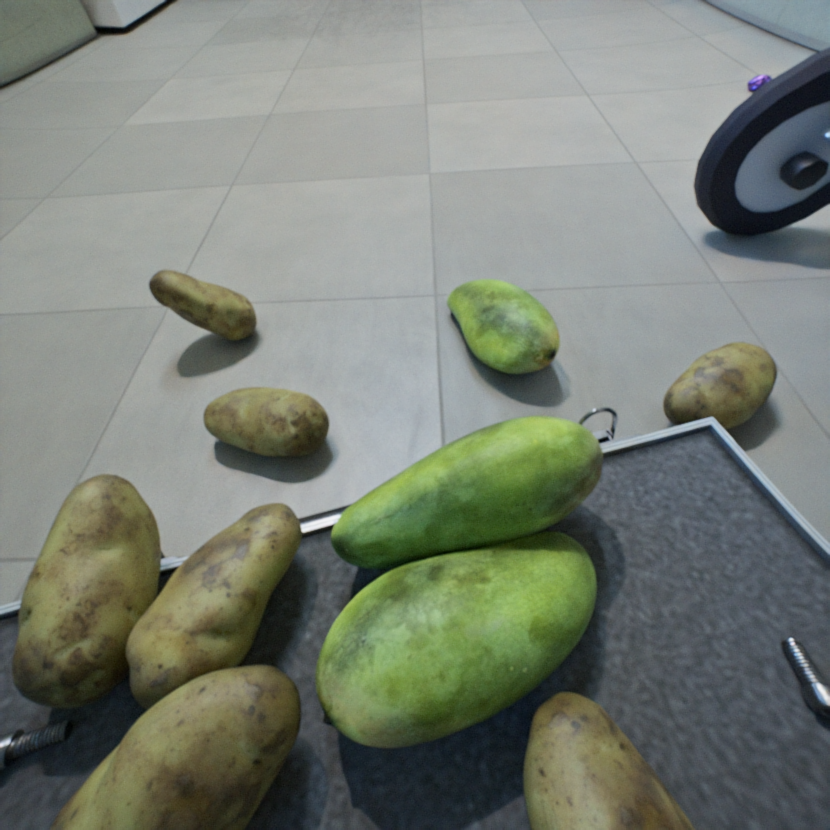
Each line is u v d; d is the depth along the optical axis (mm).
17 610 279
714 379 394
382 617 210
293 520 266
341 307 561
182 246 671
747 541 280
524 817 208
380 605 215
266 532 253
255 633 241
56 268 657
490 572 225
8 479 429
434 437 429
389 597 218
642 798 176
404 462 414
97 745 235
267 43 1390
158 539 272
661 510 296
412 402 458
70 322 574
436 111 945
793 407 427
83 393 494
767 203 566
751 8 1142
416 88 1043
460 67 1123
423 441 427
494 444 240
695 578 268
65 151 936
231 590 229
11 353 544
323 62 1222
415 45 1273
